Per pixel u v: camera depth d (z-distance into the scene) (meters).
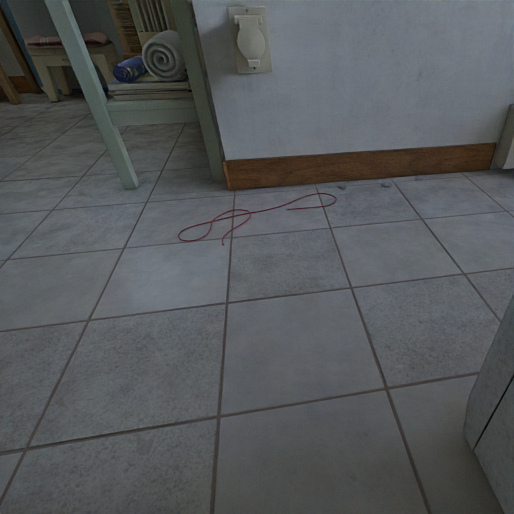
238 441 0.464
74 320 0.636
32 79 2.019
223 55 0.847
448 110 1.033
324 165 1.057
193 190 1.056
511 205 0.981
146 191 1.051
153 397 0.515
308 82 0.918
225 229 0.881
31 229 0.882
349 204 0.986
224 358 0.571
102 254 0.797
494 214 0.942
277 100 0.931
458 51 0.937
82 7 1.879
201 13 0.790
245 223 0.904
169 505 0.407
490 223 0.905
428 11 0.868
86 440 0.467
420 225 0.896
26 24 1.876
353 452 0.453
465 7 0.877
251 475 0.432
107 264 0.767
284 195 1.030
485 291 0.698
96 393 0.520
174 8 0.819
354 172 1.090
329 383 0.533
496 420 0.370
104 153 1.301
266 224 0.900
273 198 1.015
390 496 0.414
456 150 1.106
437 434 0.472
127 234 0.863
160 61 0.936
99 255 0.794
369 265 0.764
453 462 0.444
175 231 0.874
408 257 0.788
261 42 0.813
